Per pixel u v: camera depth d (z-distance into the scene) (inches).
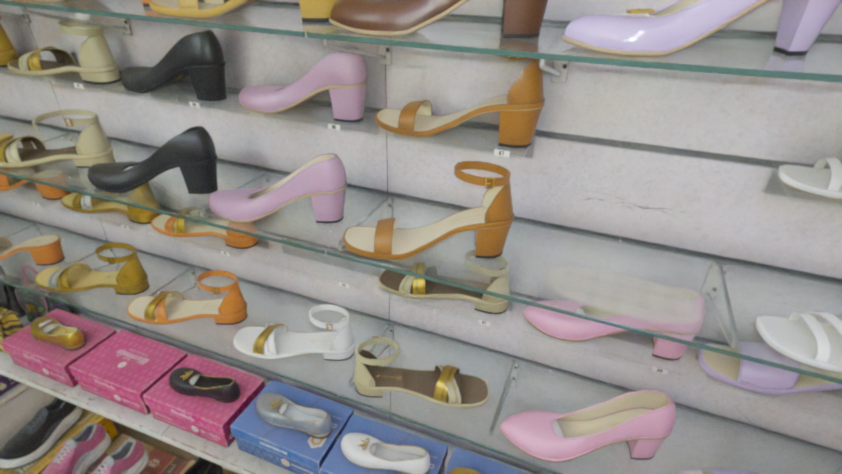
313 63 34.46
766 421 34.15
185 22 26.17
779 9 23.86
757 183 27.58
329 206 32.32
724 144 27.29
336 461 42.47
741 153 27.19
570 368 38.33
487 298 34.49
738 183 27.93
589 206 31.74
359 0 23.62
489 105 28.02
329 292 44.62
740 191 28.08
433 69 31.42
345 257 29.69
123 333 55.77
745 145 26.94
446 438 47.90
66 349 53.40
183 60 34.51
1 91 48.65
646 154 29.00
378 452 42.91
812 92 24.85
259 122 38.64
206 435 47.58
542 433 32.24
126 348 53.75
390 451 42.93
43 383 53.87
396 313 42.67
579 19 20.78
